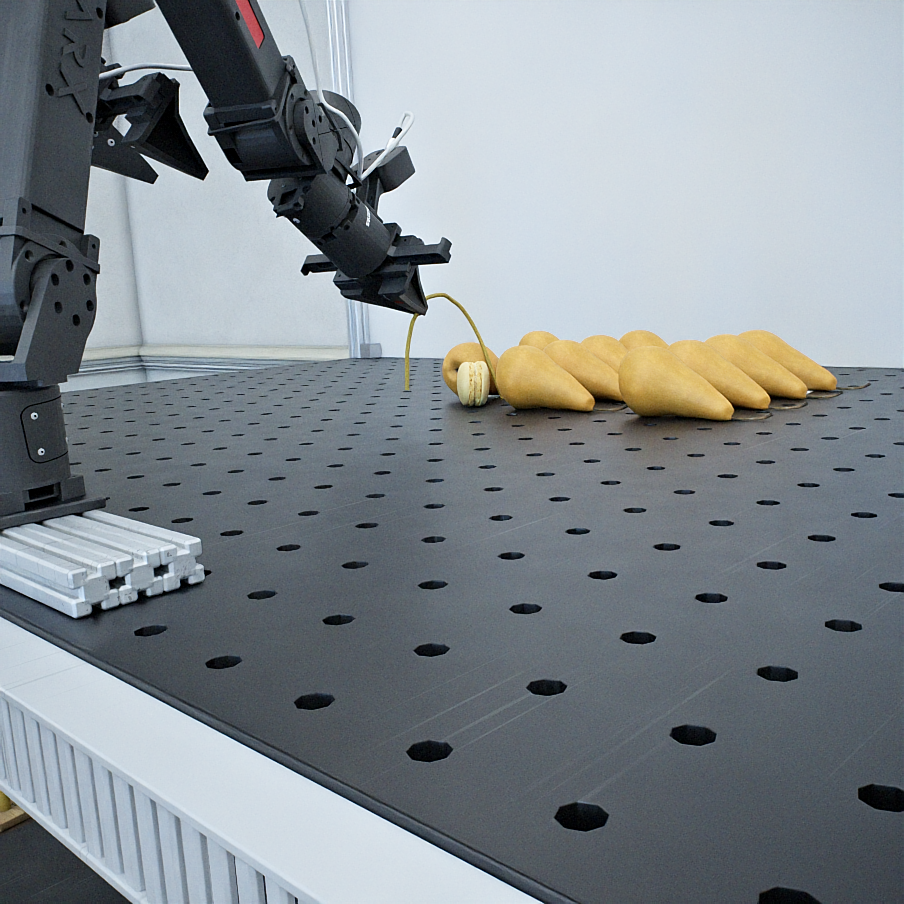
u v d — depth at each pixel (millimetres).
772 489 536
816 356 1174
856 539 430
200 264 2651
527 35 1395
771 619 338
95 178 2810
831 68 1105
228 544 479
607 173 1339
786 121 1151
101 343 2868
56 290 461
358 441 783
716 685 286
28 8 474
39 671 333
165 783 251
